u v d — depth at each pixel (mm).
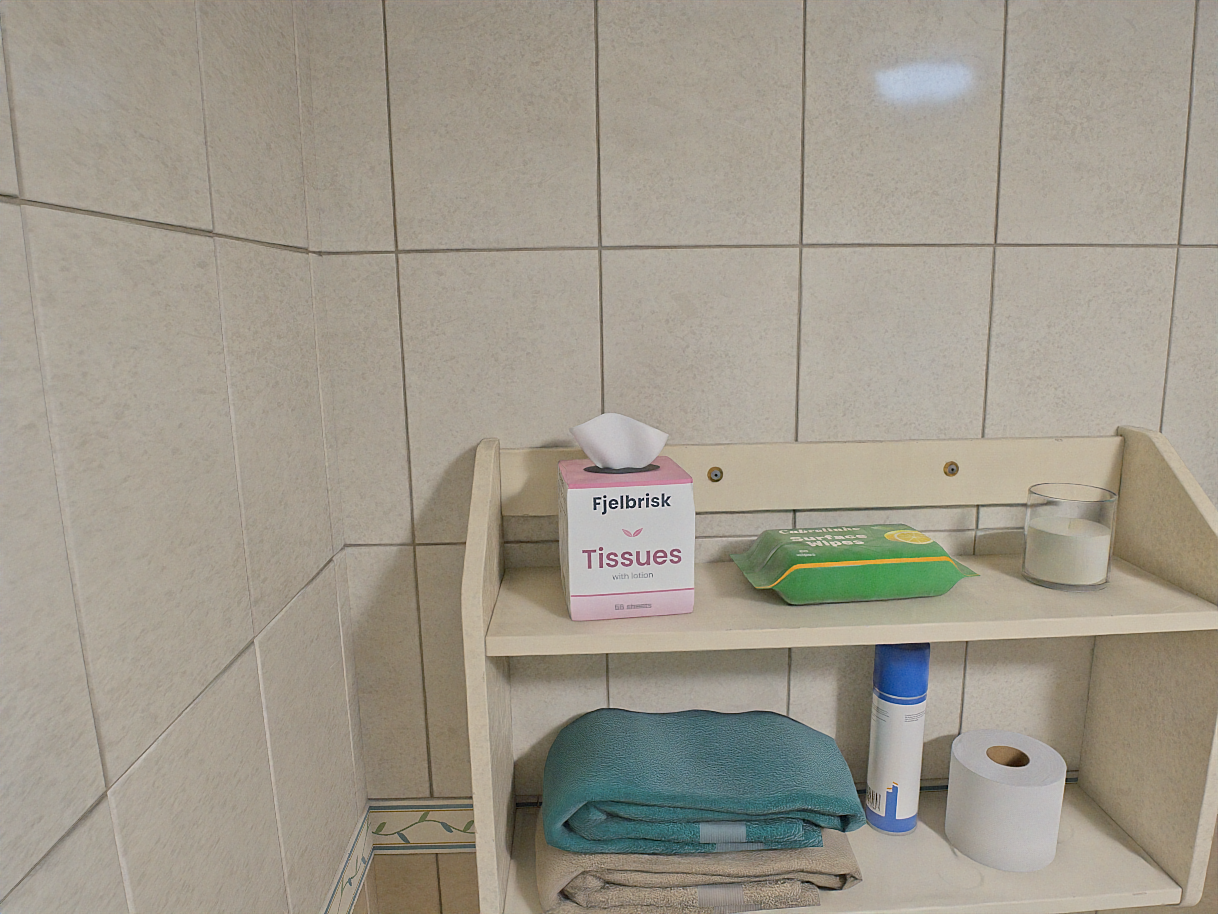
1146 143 802
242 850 578
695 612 731
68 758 385
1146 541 813
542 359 824
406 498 847
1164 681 787
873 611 724
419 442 836
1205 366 848
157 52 481
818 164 797
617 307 817
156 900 459
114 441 434
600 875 751
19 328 359
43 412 375
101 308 424
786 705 908
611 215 800
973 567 836
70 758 387
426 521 852
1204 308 836
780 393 839
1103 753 886
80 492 403
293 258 717
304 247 746
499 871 740
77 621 397
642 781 748
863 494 845
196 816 513
